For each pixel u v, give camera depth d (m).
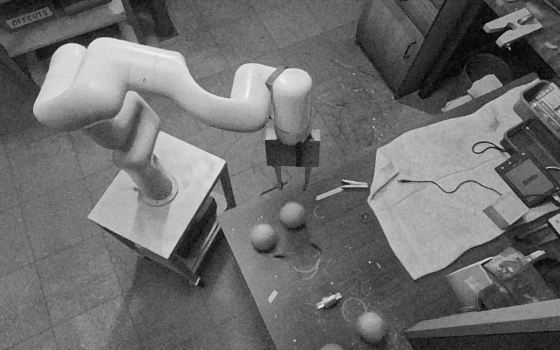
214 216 1.653
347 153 2.034
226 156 2.007
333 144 2.053
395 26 1.873
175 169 1.314
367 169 1.185
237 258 1.069
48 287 1.732
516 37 1.316
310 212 1.126
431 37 1.744
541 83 1.244
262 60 2.253
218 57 2.252
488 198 1.155
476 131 1.242
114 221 1.238
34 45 1.678
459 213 1.133
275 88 0.711
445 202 1.145
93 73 0.650
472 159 1.203
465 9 1.670
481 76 2.092
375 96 2.178
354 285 1.050
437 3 1.572
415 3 1.687
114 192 1.276
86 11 1.760
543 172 1.119
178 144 1.351
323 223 1.115
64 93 0.658
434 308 1.033
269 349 1.660
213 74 2.205
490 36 2.027
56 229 1.834
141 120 1.026
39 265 1.768
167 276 1.765
